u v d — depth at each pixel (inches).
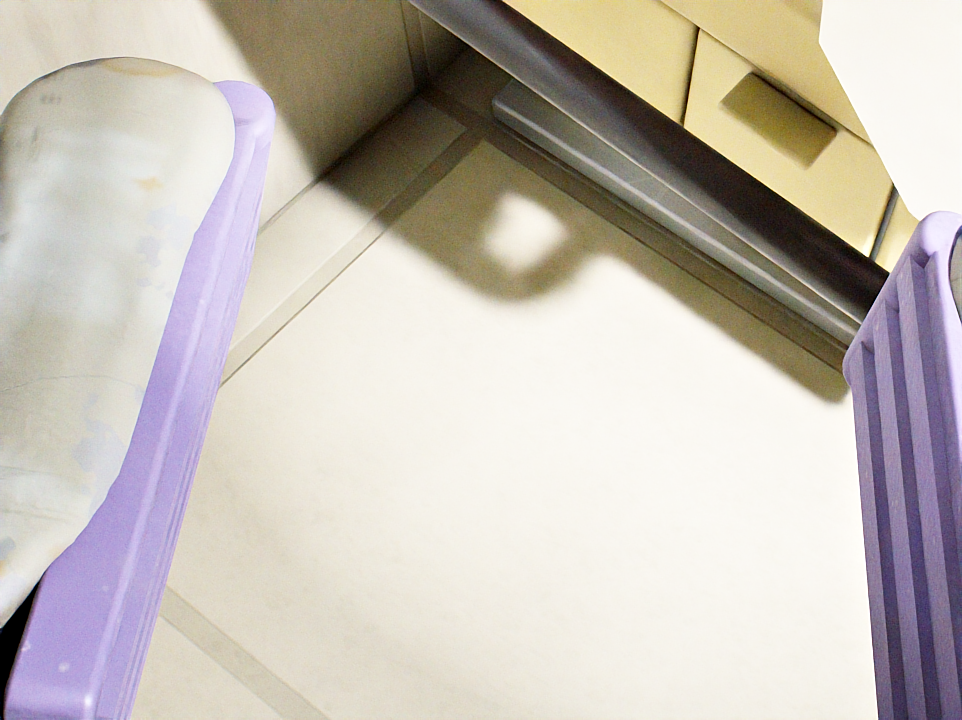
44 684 2.96
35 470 3.16
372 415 24.58
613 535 23.72
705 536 23.78
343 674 22.40
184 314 3.50
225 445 24.18
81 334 3.37
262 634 22.65
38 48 20.48
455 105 27.86
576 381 25.07
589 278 26.10
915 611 3.84
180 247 3.58
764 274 25.73
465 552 23.46
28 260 3.48
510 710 22.25
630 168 26.70
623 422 24.73
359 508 23.75
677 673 22.65
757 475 24.36
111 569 3.12
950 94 12.18
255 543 23.37
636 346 25.46
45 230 3.52
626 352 25.39
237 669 22.36
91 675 2.99
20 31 20.11
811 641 23.00
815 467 24.48
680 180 16.12
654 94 19.54
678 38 18.54
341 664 22.48
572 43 19.91
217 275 3.62
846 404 25.09
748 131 17.74
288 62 24.66
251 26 23.57
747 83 17.96
